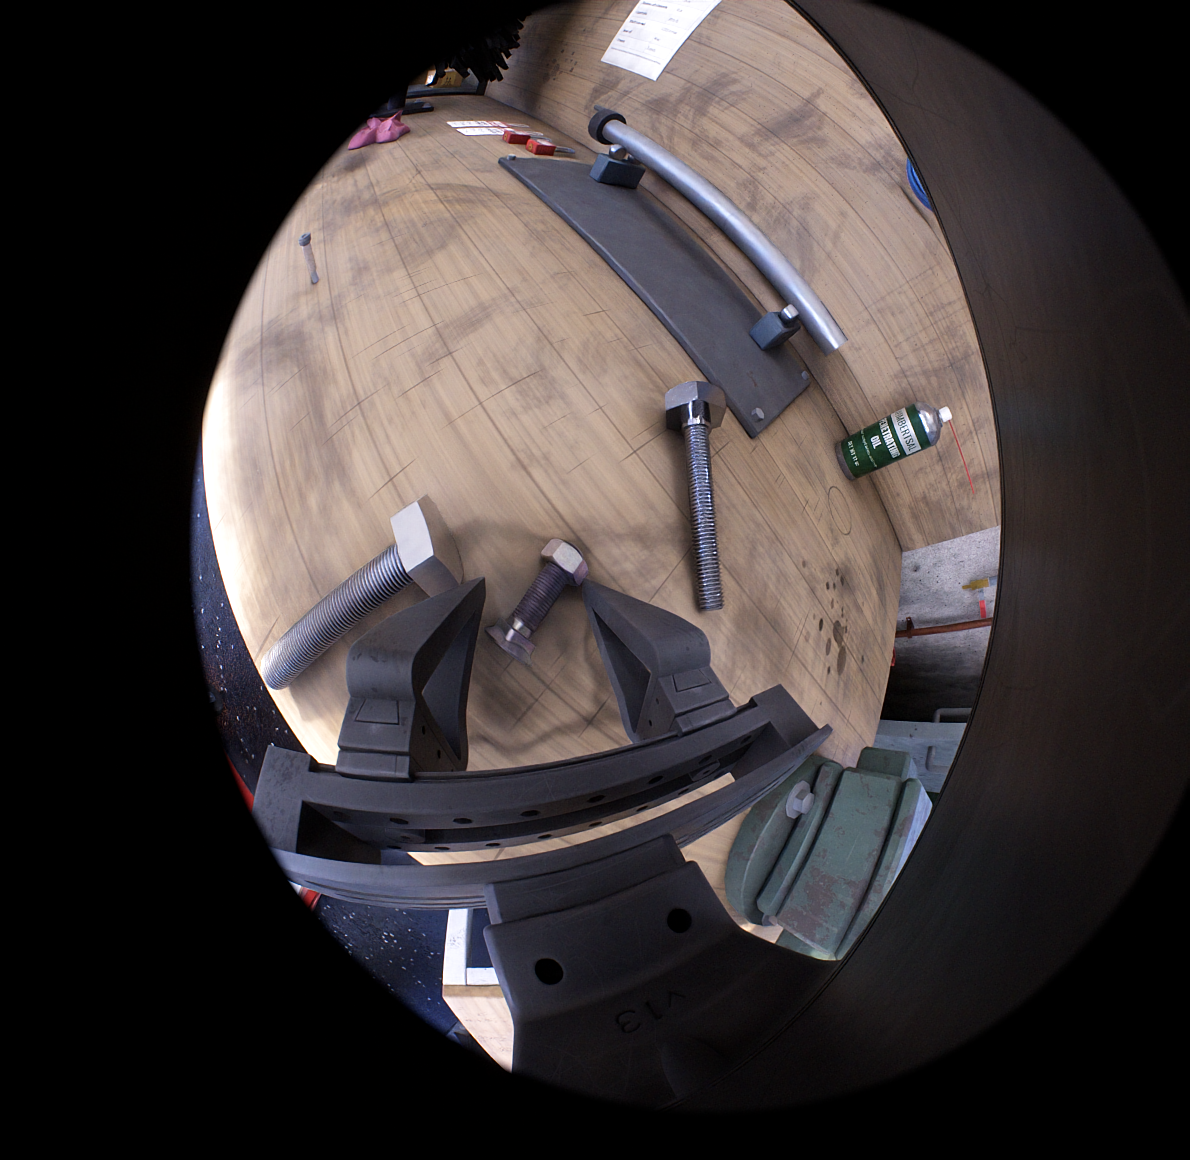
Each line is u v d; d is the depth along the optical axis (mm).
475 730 85
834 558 313
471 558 104
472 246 105
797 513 281
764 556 234
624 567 156
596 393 166
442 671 61
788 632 233
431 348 93
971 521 401
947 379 300
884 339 323
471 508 107
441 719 52
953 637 616
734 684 185
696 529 175
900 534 518
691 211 306
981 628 539
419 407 90
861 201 196
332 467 52
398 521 61
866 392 395
